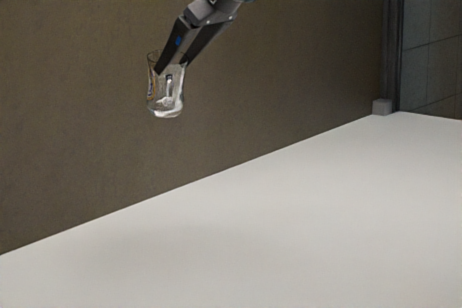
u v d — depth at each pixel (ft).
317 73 9.410
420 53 12.516
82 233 7.251
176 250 6.973
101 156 7.460
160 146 7.929
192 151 8.228
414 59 12.436
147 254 6.906
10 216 6.893
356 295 6.326
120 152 7.604
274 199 7.923
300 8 9.061
